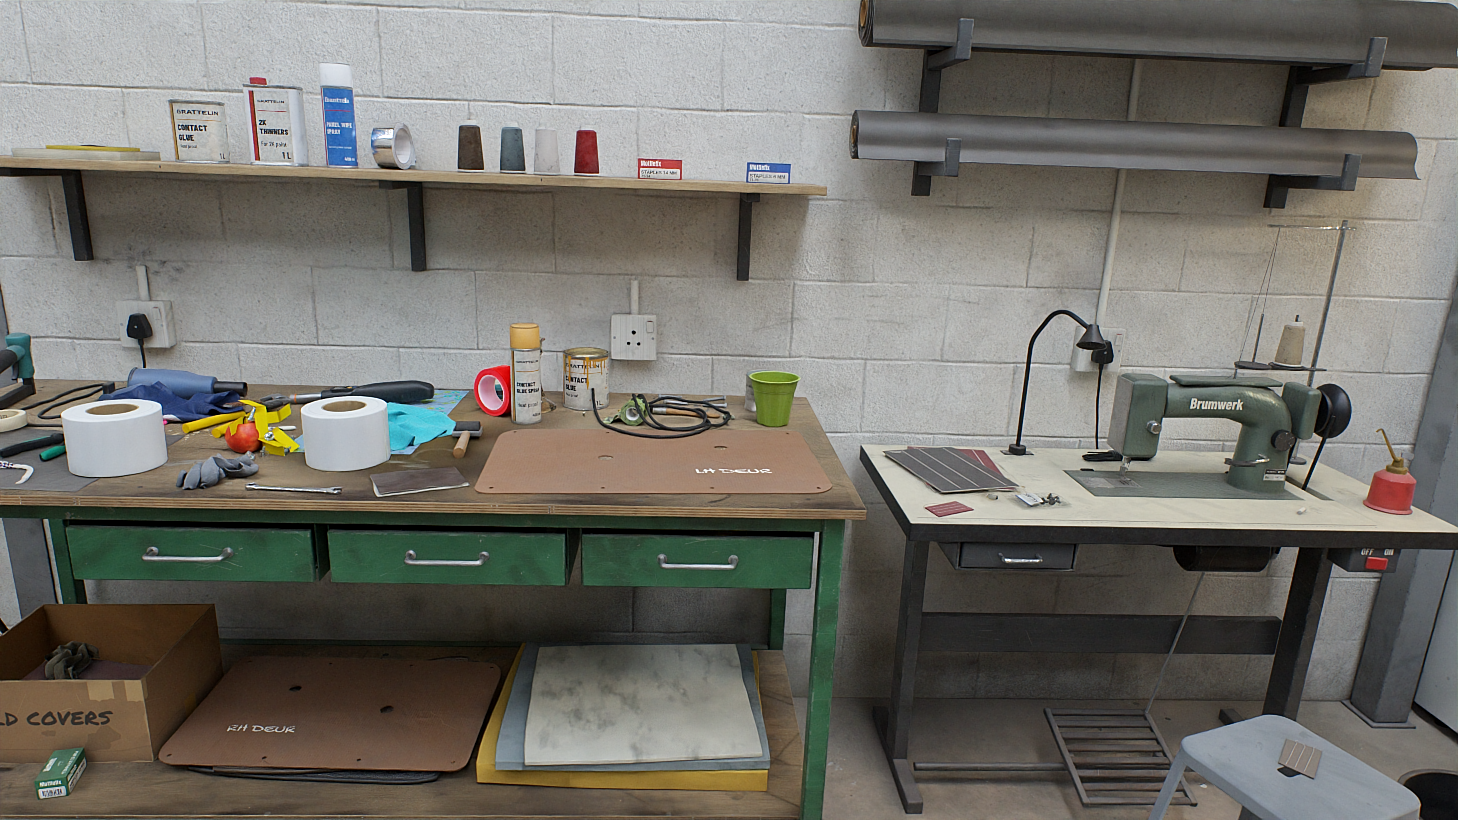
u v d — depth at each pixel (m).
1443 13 2.017
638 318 2.265
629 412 2.076
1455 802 1.866
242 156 2.164
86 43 2.083
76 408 1.657
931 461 2.233
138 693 1.903
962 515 1.922
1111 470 2.252
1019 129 2.067
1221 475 2.241
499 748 1.904
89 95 2.114
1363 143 2.113
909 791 2.192
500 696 2.130
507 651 2.433
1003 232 2.287
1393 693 2.563
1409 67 2.089
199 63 2.104
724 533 1.771
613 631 2.547
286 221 2.210
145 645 2.232
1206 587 2.584
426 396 2.145
